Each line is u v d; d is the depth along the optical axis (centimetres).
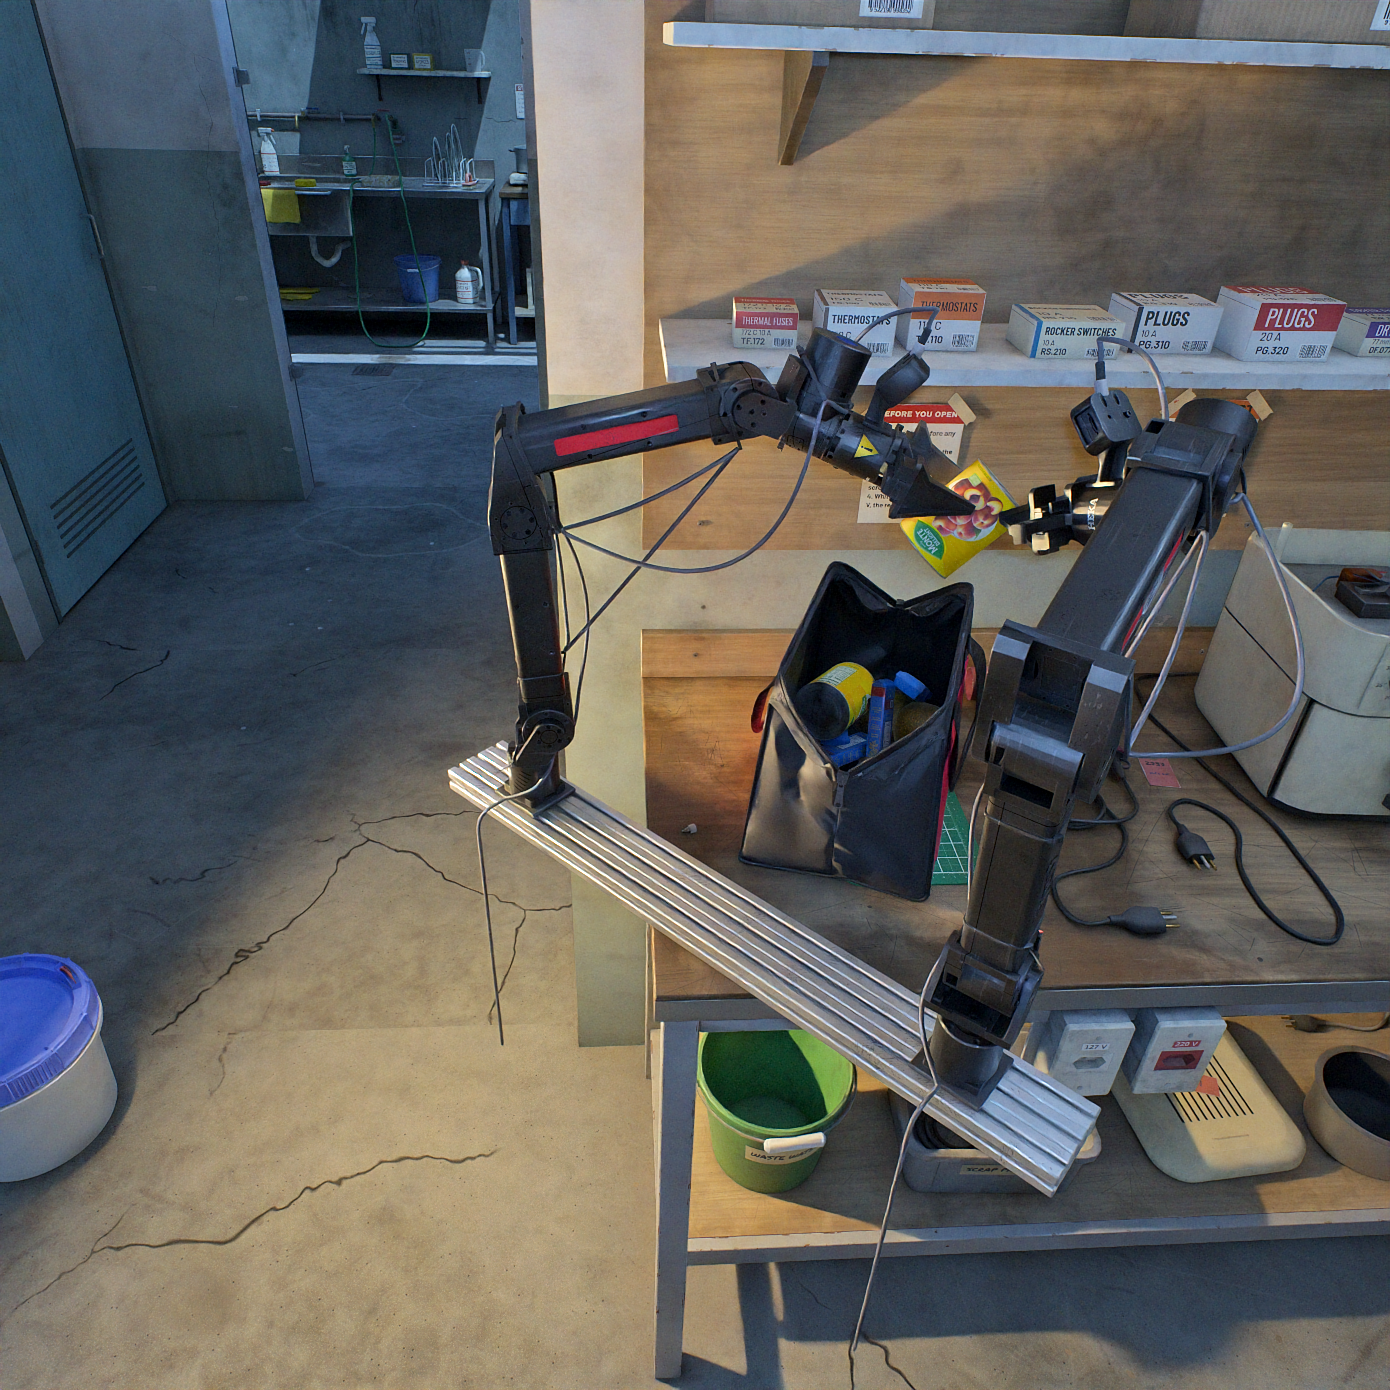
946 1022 88.4
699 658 150.6
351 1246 167.1
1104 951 108.5
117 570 367.6
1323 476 140.2
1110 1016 107.4
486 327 678.5
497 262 665.0
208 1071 194.0
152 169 356.4
